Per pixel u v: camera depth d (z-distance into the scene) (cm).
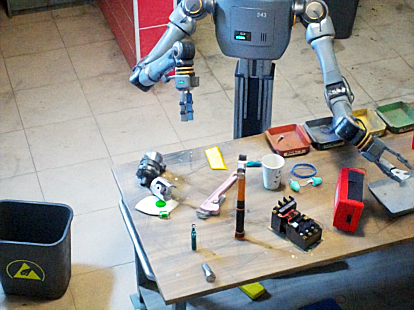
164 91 495.4
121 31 519.4
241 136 361.8
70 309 361.1
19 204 360.5
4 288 364.5
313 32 300.3
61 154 447.2
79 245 392.3
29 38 544.2
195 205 286.5
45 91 495.1
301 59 524.4
